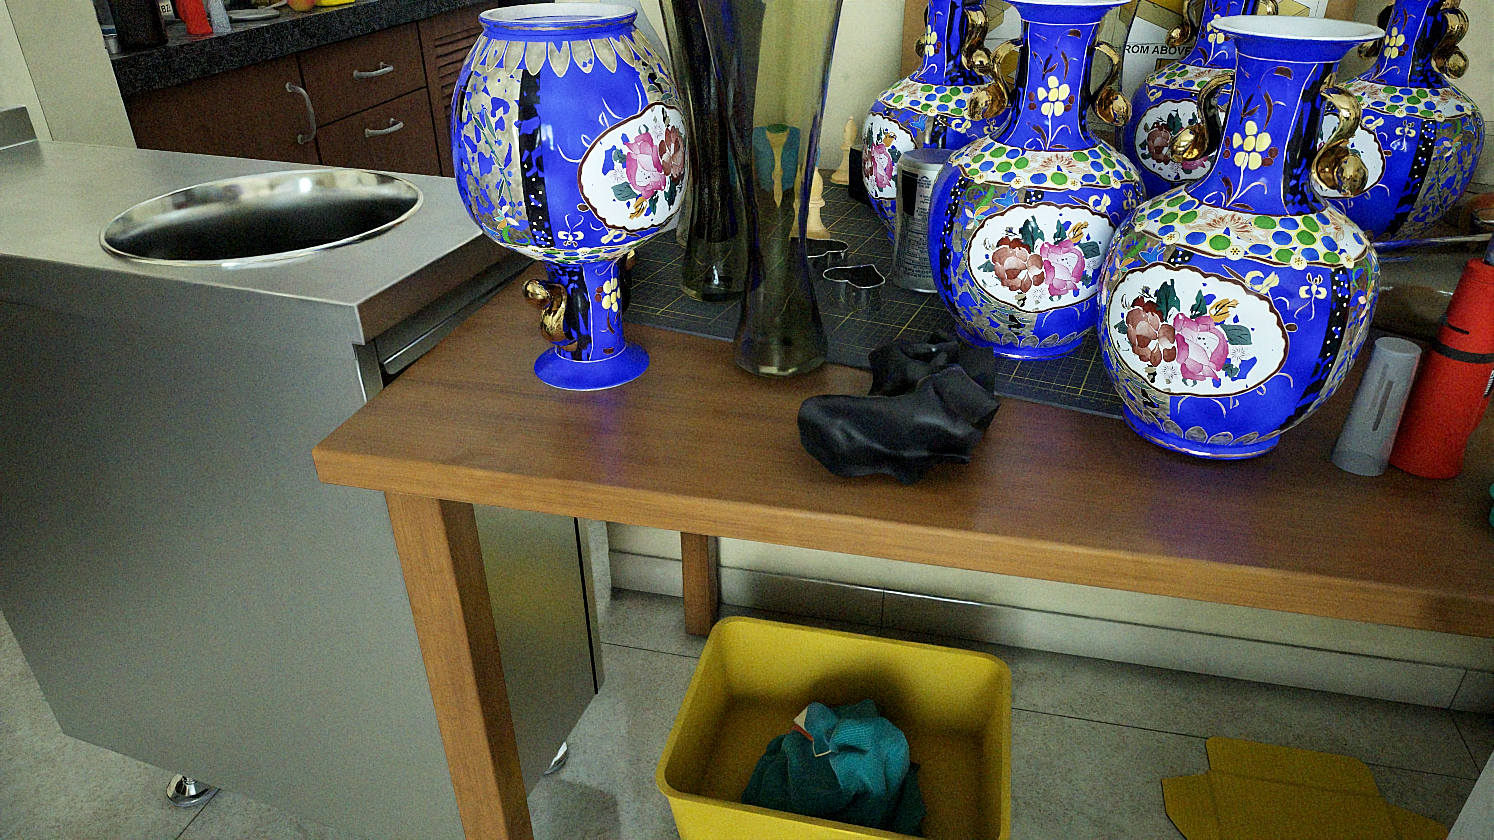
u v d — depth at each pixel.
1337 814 1.269
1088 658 1.530
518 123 0.594
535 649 1.127
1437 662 1.401
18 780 1.334
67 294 0.839
